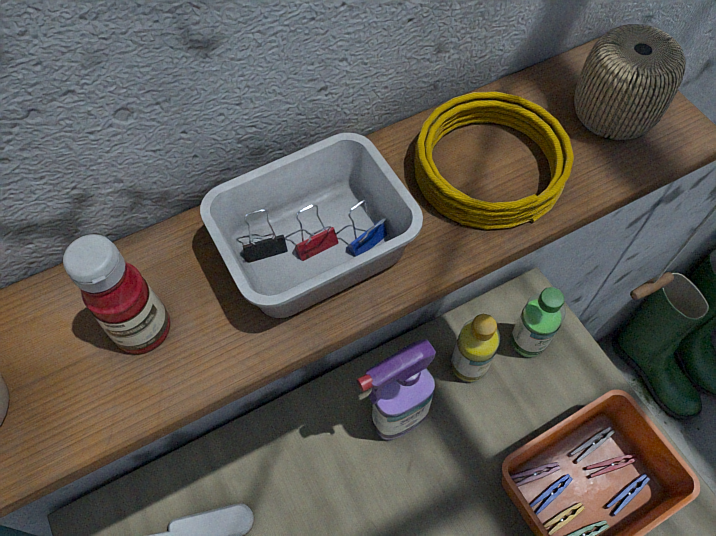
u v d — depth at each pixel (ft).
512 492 2.692
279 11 1.340
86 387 1.445
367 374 2.279
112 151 1.417
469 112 1.766
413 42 1.613
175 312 1.535
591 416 2.907
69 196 1.460
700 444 5.679
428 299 1.572
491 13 1.670
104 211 1.552
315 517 2.786
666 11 2.080
